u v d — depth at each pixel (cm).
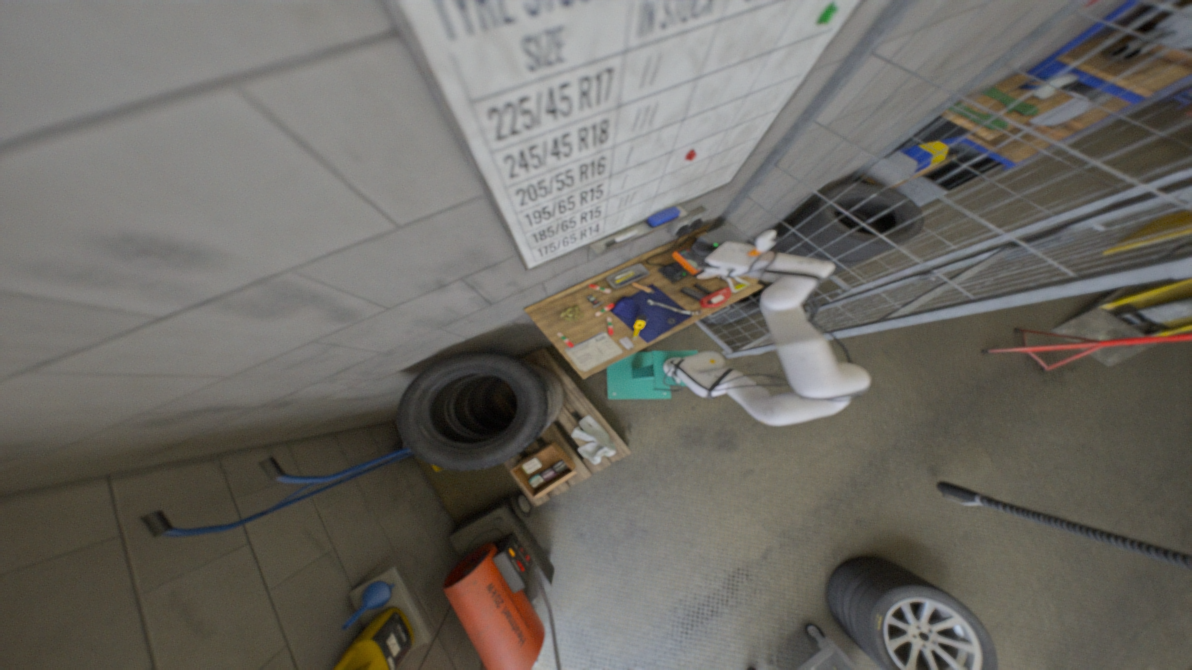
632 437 178.9
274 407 83.9
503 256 67.4
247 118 26.1
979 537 158.9
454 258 59.3
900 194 143.2
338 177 34.3
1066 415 180.3
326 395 94.0
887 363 193.0
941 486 158.8
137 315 38.3
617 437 165.8
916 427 178.9
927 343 197.5
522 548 136.2
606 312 110.2
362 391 106.8
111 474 74.6
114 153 24.2
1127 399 183.2
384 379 106.1
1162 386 185.7
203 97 23.7
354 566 106.1
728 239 107.3
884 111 96.2
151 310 38.6
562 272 92.7
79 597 59.7
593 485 170.0
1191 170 88.6
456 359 102.1
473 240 56.9
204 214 31.3
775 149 82.2
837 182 158.5
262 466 72.0
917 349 196.1
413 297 65.4
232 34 21.6
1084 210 105.9
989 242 133.1
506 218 54.3
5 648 51.0
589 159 50.2
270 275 42.3
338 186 35.3
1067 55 123.5
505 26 28.0
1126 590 150.2
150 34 20.0
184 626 67.5
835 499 166.0
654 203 77.0
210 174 28.5
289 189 33.0
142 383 50.2
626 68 38.0
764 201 126.2
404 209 42.8
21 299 30.6
